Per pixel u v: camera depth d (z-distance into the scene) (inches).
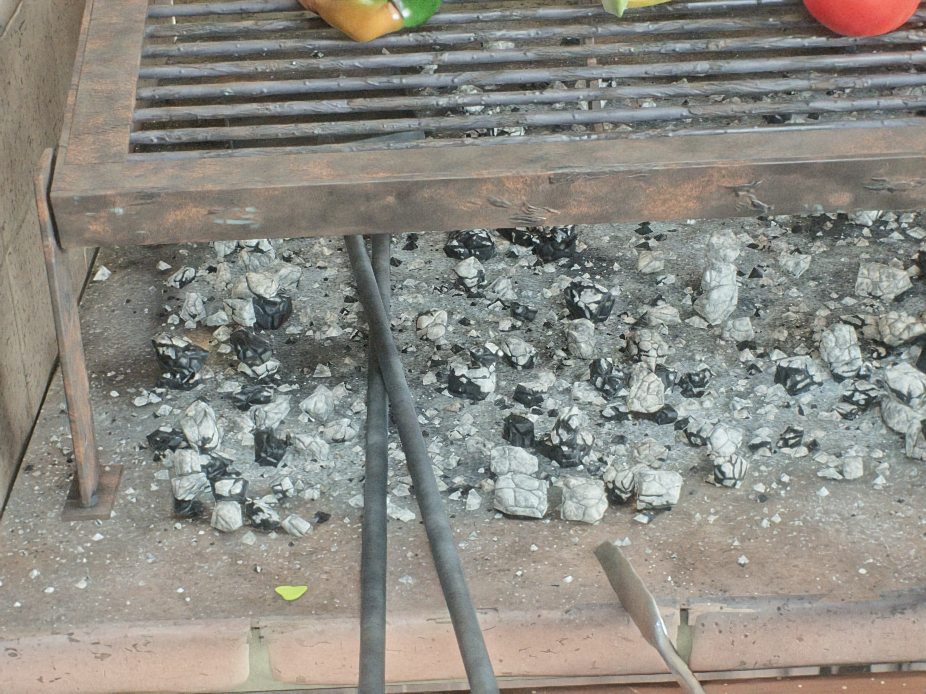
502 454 50.34
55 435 53.88
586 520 48.38
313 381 55.34
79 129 47.90
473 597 46.22
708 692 46.47
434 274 61.02
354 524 49.24
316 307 59.28
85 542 49.07
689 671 42.83
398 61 49.55
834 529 48.03
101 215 46.63
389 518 49.42
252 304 57.05
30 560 48.48
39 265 55.87
